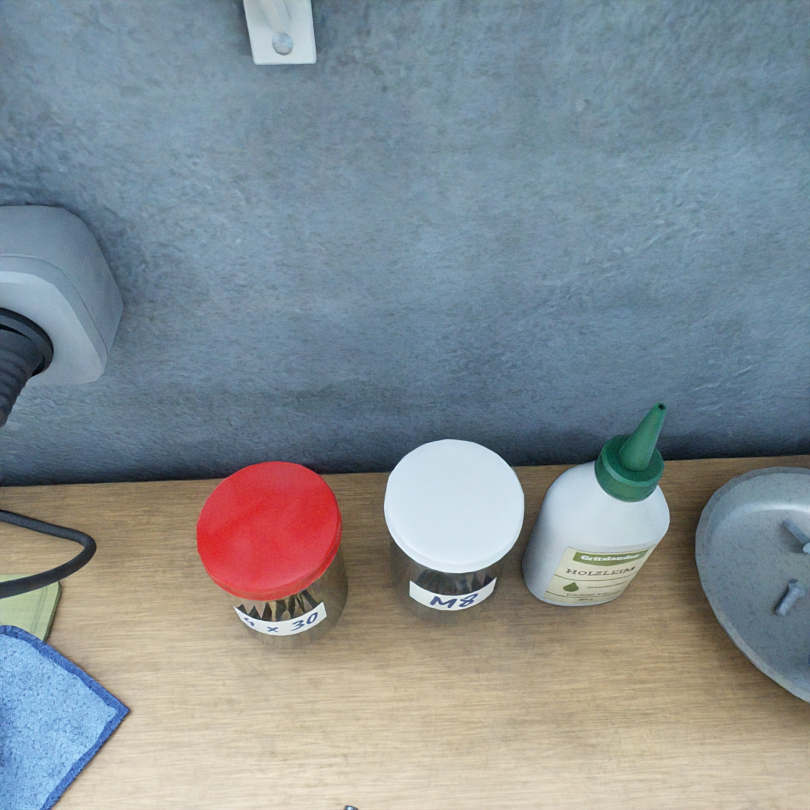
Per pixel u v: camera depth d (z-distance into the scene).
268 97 0.257
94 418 0.418
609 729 0.355
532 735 0.353
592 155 0.283
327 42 0.241
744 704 0.362
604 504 0.314
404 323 0.362
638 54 0.249
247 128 0.267
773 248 0.329
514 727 0.356
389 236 0.313
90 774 0.343
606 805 0.333
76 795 0.337
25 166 0.277
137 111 0.259
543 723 0.357
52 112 0.258
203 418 0.424
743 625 0.381
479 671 0.374
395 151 0.277
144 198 0.291
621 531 0.318
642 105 0.266
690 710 0.360
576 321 0.366
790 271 0.342
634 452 0.291
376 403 0.419
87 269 0.292
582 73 0.254
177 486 0.452
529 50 0.246
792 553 0.409
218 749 0.350
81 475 0.472
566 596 0.381
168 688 0.369
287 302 0.345
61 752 0.344
